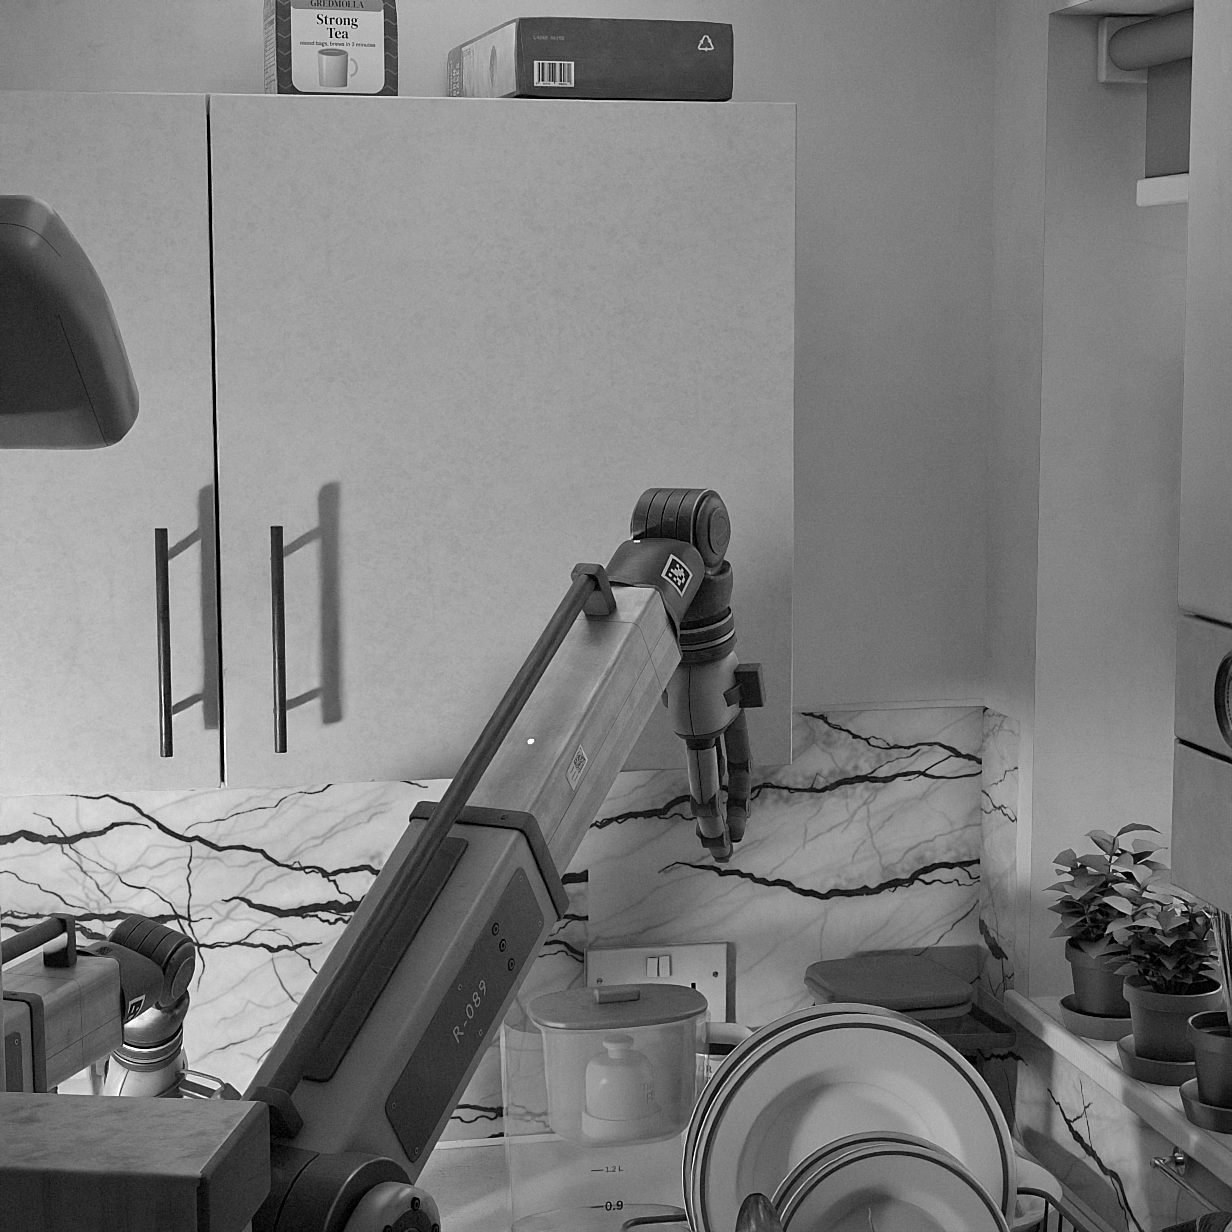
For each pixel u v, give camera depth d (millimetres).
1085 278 2310
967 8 2397
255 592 1996
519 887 1504
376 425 2000
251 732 2010
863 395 2425
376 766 2035
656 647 1675
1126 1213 2165
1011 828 2420
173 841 2337
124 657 1981
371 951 1423
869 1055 1923
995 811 2463
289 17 2126
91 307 1225
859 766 2471
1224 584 1369
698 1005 2061
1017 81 2353
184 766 2002
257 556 1993
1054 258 2301
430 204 1986
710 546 1751
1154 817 2394
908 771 2483
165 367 1959
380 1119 1377
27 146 1916
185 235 1949
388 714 2032
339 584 2010
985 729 2485
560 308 2019
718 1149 1889
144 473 1966
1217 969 2330
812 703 2454
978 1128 1933
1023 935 2398
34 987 1713
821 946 2487
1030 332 2337
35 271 1191
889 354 2425
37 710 1972
